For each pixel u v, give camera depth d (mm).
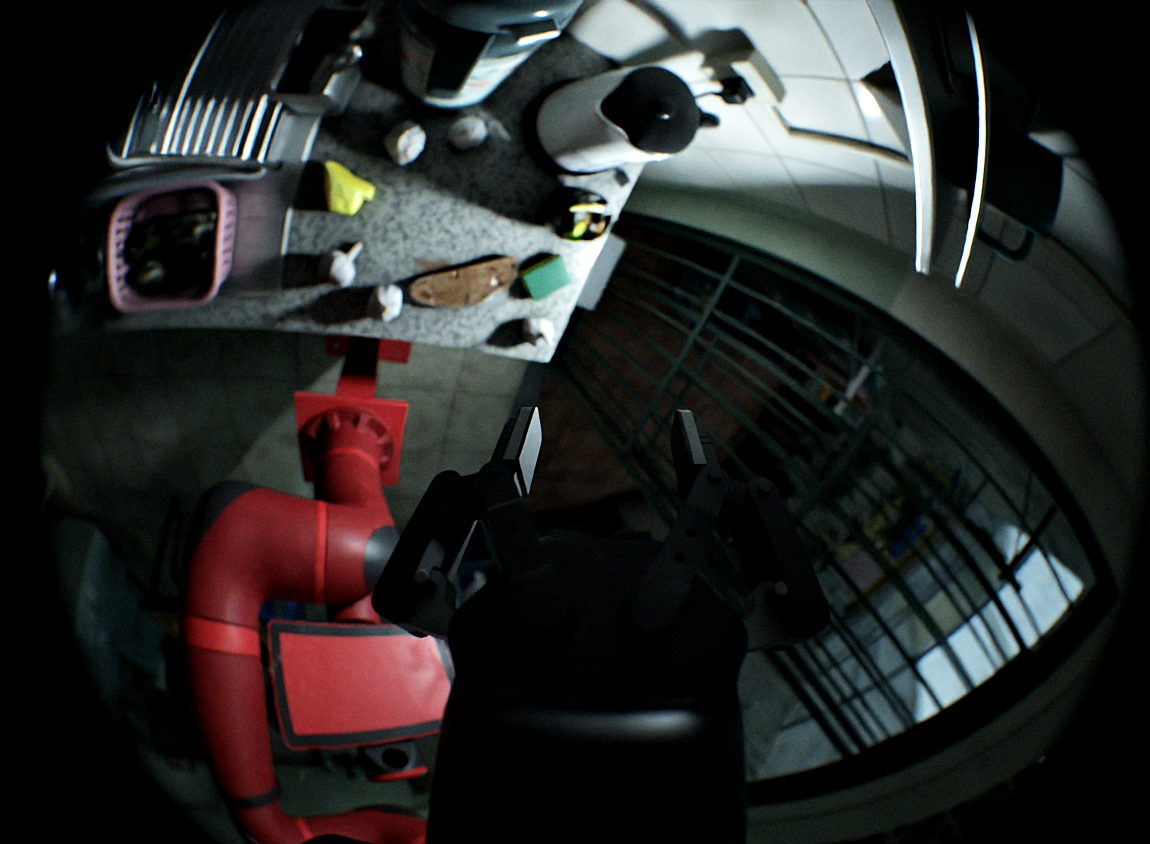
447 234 391
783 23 83
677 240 1502
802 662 639
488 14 69
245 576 174
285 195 209
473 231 408
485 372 1513
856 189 298
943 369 380
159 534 648
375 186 284
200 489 835
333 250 309
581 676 62
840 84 125
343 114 181
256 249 226
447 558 100
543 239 472
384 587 76
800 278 636
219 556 152
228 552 163
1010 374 229
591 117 232
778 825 369
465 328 513
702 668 62
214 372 689
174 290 142
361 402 511
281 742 1191
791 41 104
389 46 134
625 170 405
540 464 2183
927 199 86
